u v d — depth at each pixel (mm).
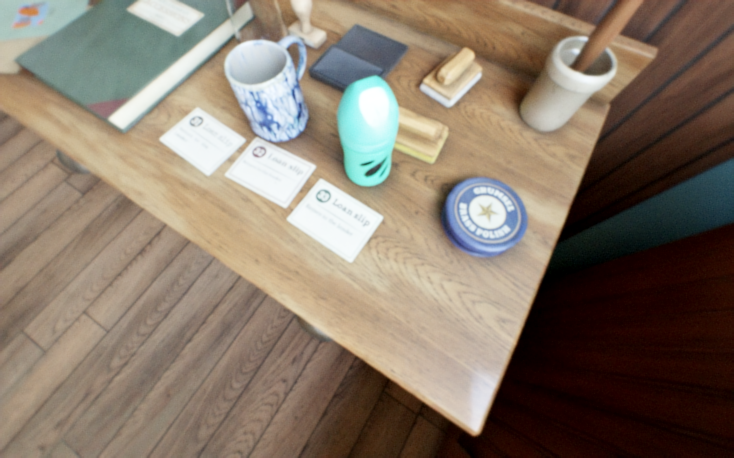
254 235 383
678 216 592
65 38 470
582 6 409
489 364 327
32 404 978
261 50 382
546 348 700
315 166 423
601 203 666
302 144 437
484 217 362
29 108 459
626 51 393
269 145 434
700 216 567
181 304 1100
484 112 461
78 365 1022
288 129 418
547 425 563
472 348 333
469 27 478
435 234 385
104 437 945
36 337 1055
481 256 371
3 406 975
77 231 1207
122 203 1255
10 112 457
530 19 423
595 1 397
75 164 512
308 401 985
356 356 1037
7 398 984
